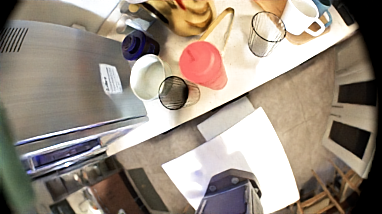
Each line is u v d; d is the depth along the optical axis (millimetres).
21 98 67
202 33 267
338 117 399
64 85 157
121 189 1788
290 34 160
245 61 233
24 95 73
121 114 269
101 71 257
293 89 766
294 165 792
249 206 193
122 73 326
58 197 889
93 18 332
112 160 2043
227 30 237
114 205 1482
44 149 93
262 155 321
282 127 859
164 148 1506
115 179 1803
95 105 214
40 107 103
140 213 1775
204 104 293
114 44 337
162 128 360
